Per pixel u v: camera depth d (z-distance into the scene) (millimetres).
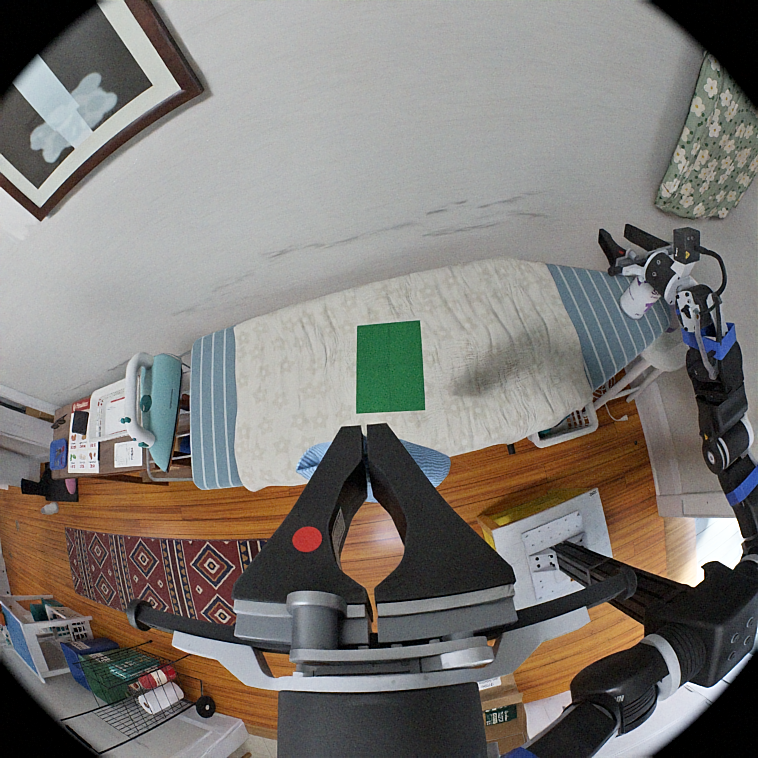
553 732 128
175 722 897
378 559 1332
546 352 578
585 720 129
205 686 1195
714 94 153
